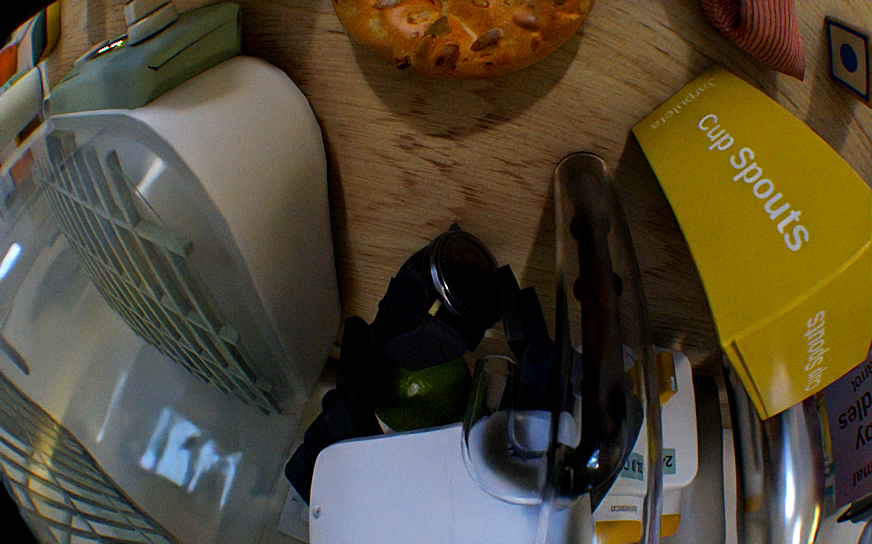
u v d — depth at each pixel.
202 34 0.076
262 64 0.109
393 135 0.144
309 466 0.125
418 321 0.185
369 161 0.155
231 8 0.084
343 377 0.140
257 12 0.103
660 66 0.098
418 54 0.091
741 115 0.067
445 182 0.157
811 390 0.058
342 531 0.083
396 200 0.169
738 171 0.063
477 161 0.146
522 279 0.191
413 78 0.123
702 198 0.071
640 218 0.148
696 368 0.226
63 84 0.056
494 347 0.246
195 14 0.077
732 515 0.239
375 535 0.079
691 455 0.135
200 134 0.079
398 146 0.147
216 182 0.083
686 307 0.181
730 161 0.066
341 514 0.088
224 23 0.084
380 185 0.164
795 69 0.059
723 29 0.066
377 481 0.094
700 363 0.220
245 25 0.108
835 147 0.081
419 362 0.150
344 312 0.253
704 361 0.218
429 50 0.089
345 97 0.133
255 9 0.102
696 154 0.079
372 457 0.103
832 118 0.074
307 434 0.133
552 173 0.143
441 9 0.091
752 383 0.057
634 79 0.105
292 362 0.159
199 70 0.085
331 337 0.215
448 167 0.151
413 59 0.094
